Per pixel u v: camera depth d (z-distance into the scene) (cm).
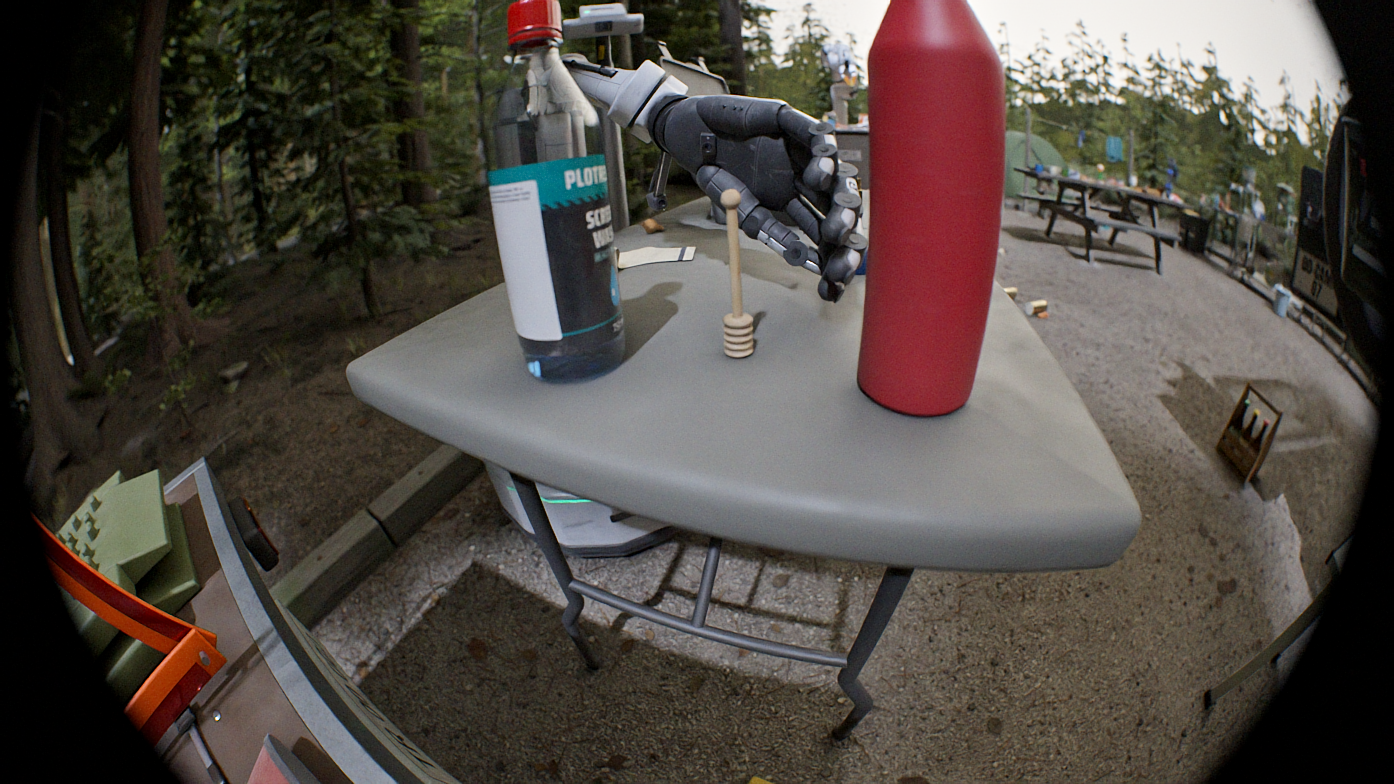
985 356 26.5
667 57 72.4
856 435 20.9
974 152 15.7
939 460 18.2
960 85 14.7
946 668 56.9
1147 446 91.8
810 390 25.2
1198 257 314.0
